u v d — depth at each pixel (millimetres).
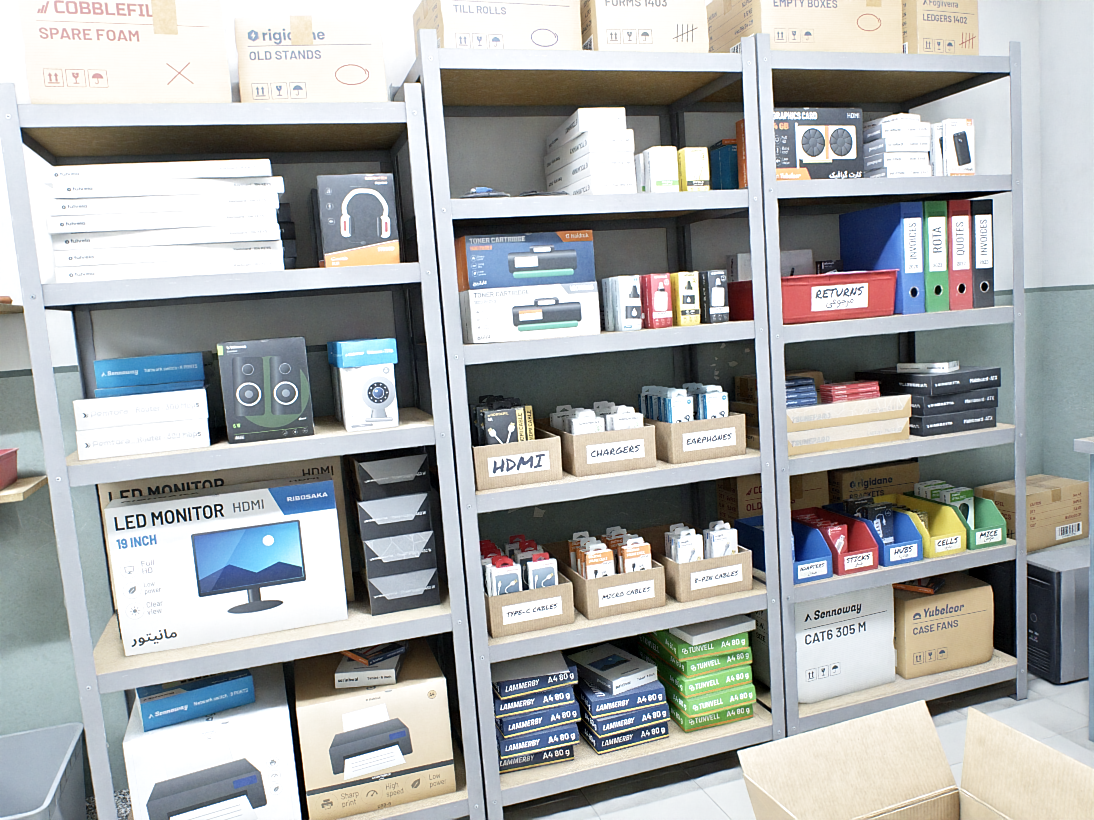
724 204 2251
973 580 2746
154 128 1992
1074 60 3002
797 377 2543
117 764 2394
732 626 2426
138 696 2036
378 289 2484
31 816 1899
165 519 1985
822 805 1253
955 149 2536
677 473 2279
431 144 2007
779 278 2316
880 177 2498
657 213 2585
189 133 2069
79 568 1861
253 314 2398
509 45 2147
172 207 1888
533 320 2168
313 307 2445
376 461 2117
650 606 2338
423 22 2244
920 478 3138
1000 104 3099
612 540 2446
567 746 2298
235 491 2040
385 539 2132
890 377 2683
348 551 2260
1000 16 3066
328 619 2122
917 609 2634
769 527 2375
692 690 2406
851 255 2716
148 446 1945
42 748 2307
